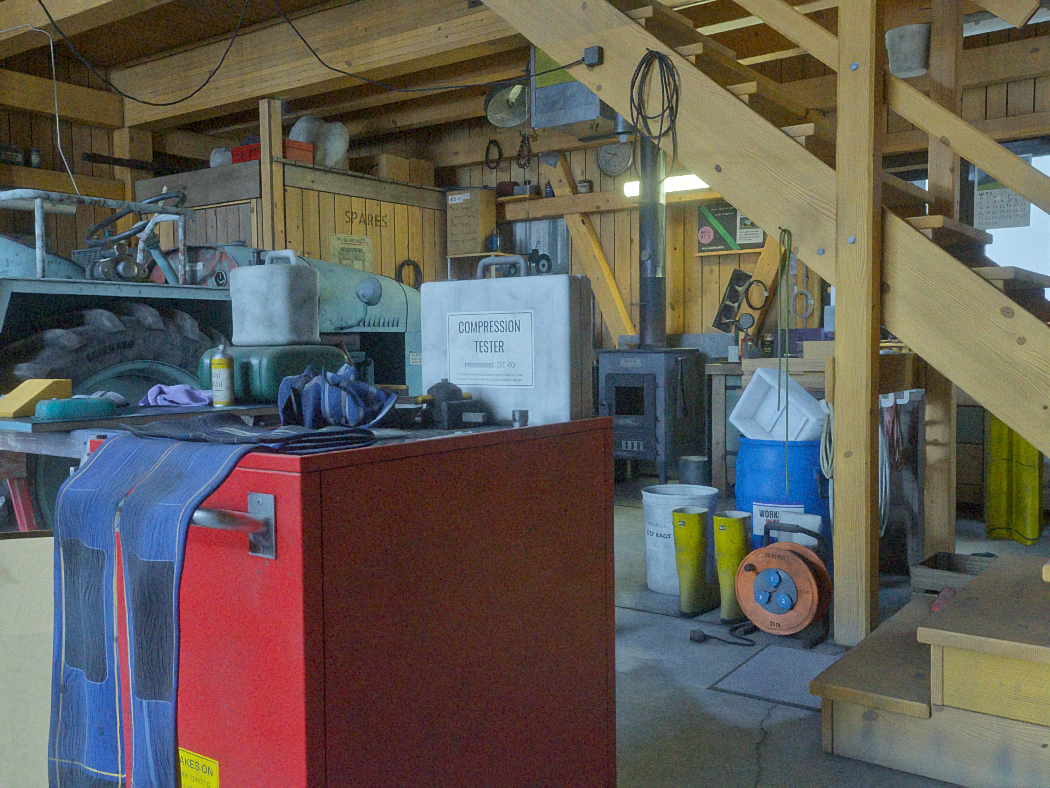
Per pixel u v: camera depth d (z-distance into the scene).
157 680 1.211
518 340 1.755
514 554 1.545
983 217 5.913
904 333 3.176
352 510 1.260
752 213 3.458
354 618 1.267
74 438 2.490
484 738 1.493
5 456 2.840
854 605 3.186
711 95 3.528
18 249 3.657
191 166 7.934
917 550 4.163
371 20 5.774
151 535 1.196
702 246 7.026
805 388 4.413
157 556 1.193
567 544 1.667
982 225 5.918
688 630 3.420
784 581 3.261
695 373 6.750
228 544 1.276
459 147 8.137
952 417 3.978
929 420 4.003
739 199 3.484
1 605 1.775
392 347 5.303
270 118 6.422
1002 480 3.642
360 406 1.628
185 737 1.350
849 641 3.202
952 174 3.910
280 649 1.224
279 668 1.227
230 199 6.676
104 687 1.281
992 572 2.765
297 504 1.193
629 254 7.397
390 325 5.121
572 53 3.865
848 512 3.182
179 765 1.197
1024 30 5.790
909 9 5.372
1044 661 2.099
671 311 7.214
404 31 5.627
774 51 5.822
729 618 3.475
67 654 1.344
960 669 2.217
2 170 6.619
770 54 5.853
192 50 6.771
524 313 1.744
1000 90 5.875
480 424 1.812
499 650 1.519
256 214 6.541
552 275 1.716
